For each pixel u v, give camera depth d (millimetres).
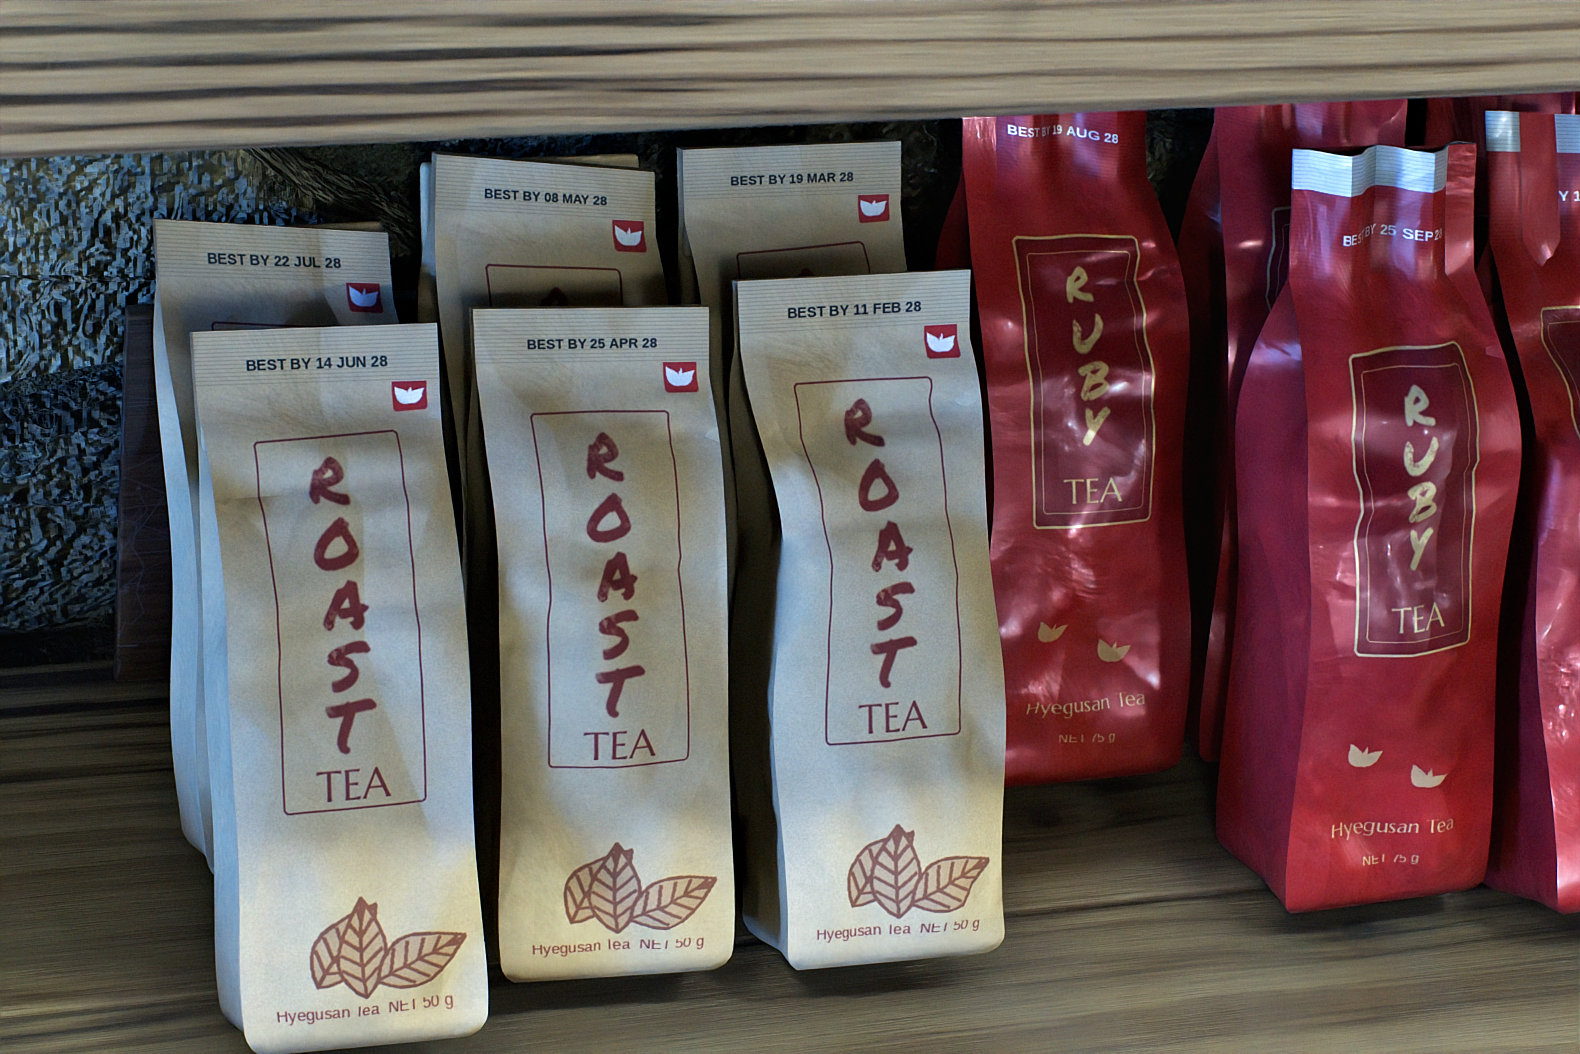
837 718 1041
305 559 998
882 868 1049
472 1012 1012
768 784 1056
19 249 1068
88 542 1141
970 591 1048
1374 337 1068
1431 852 1103
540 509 1020
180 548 1070
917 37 747
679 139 1125
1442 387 1067
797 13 737
